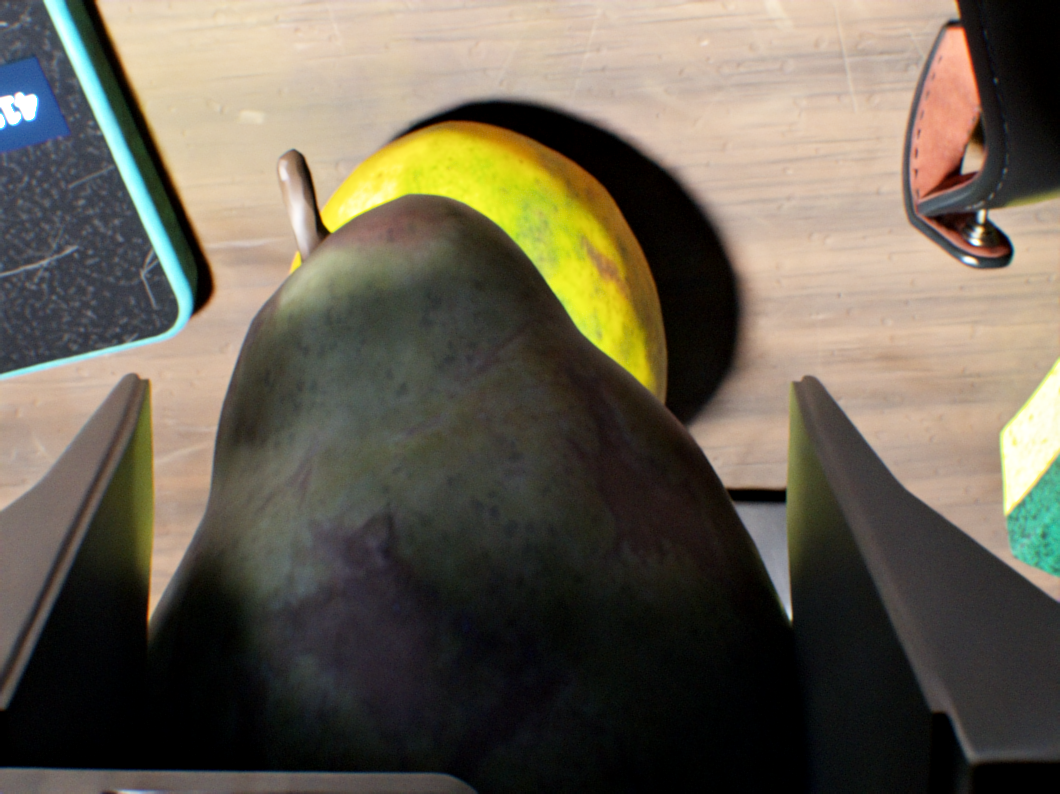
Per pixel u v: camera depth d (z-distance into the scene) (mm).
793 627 266
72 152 537
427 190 513
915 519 235
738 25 526
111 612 244
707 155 549
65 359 578
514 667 247
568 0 523
